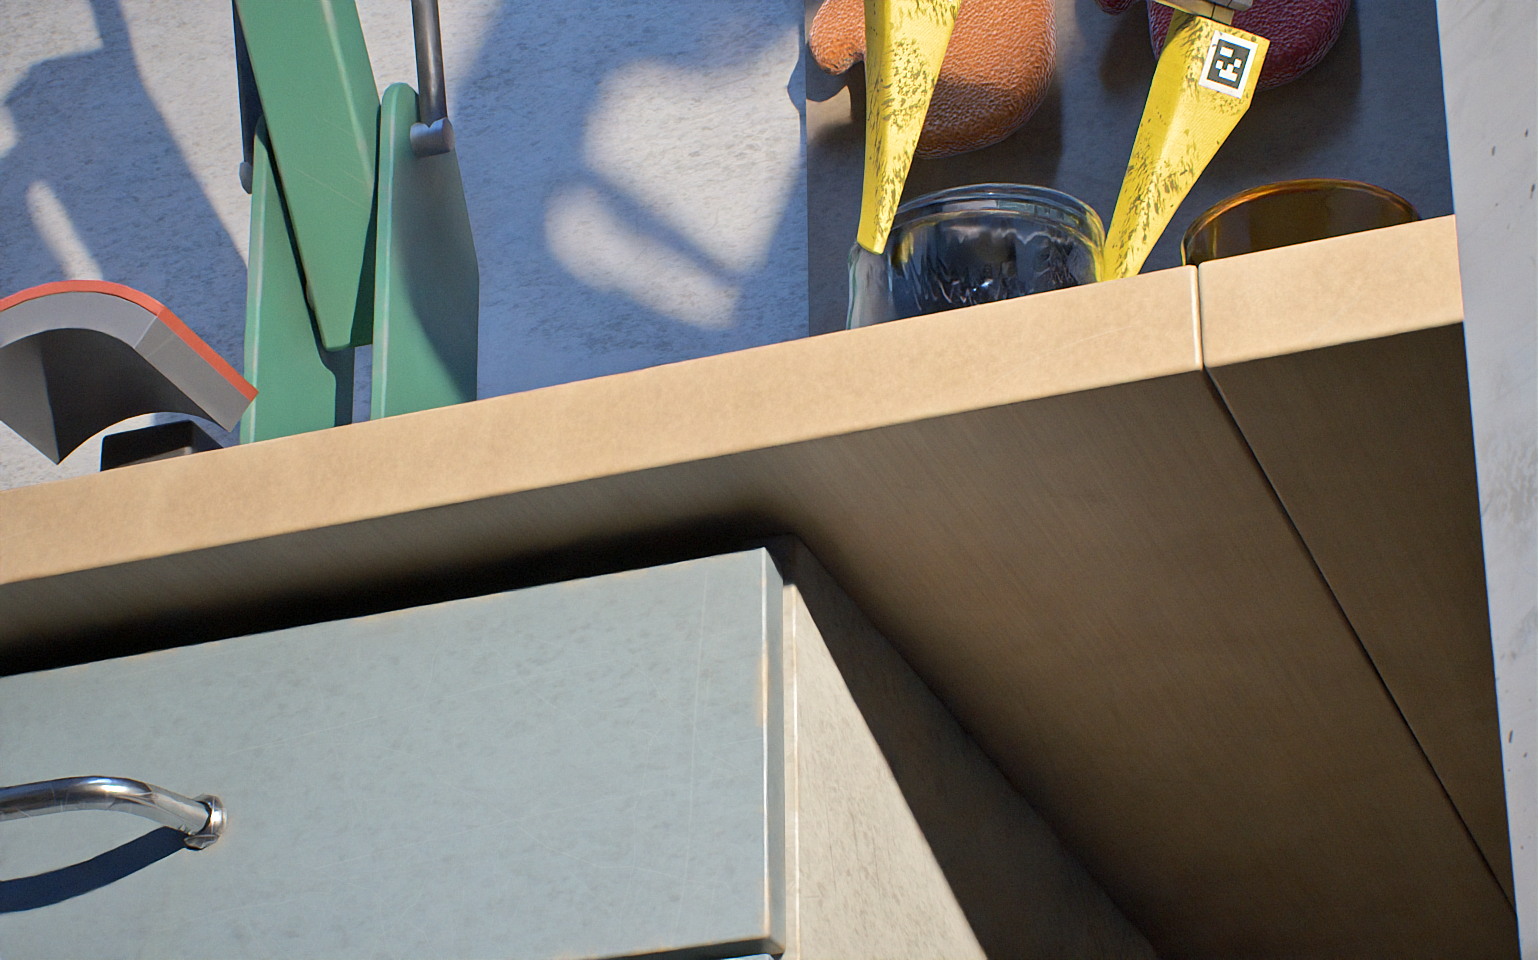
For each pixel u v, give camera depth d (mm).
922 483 1052
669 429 1043
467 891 1059
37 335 1461
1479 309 587
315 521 1077
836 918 1068
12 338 1462
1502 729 564
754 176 1911
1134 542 1090
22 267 2071
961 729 1220
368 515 1071
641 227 1926
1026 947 1259
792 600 1073
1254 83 1246
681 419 1042
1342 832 1318
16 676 1145
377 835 1077
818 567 1098
